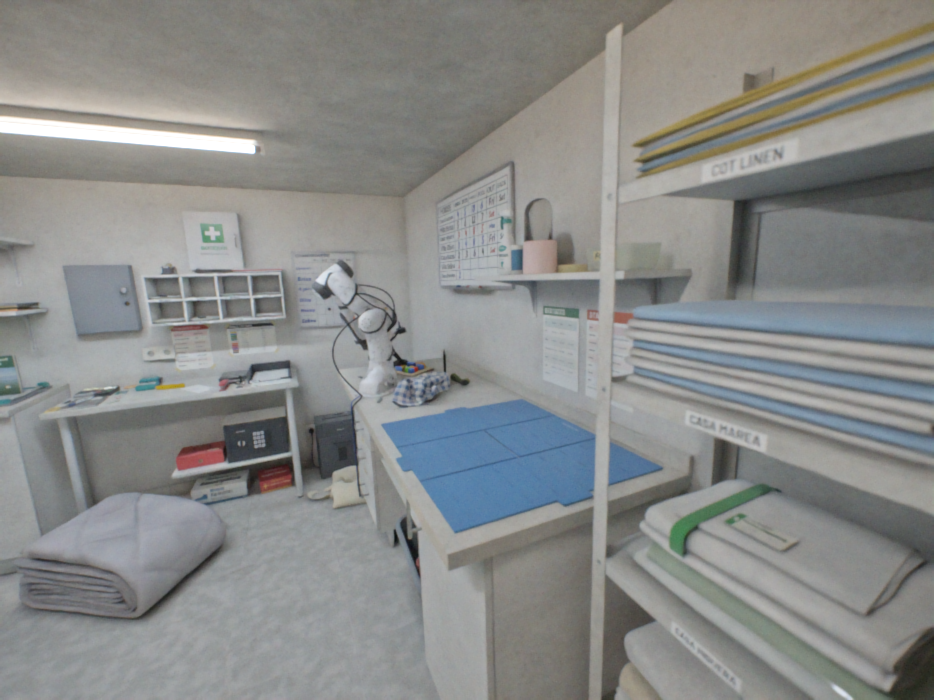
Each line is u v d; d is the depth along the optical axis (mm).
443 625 1127
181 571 1879
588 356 1344
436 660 1239
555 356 1513
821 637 508
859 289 694
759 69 800
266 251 2774
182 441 2734
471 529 829
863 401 417
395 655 1526
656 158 630
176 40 1040
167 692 1415
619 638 1020
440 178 2381
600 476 773
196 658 1540
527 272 1279
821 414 456
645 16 1005
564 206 1383
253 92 1335
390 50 1117
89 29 984
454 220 2220
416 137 1810
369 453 2067
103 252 2419
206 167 2161
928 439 383
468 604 919
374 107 1481
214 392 2339
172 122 1556
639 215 1100
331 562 2043
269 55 1122
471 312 2172
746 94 488
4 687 1452
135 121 1517
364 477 2339
